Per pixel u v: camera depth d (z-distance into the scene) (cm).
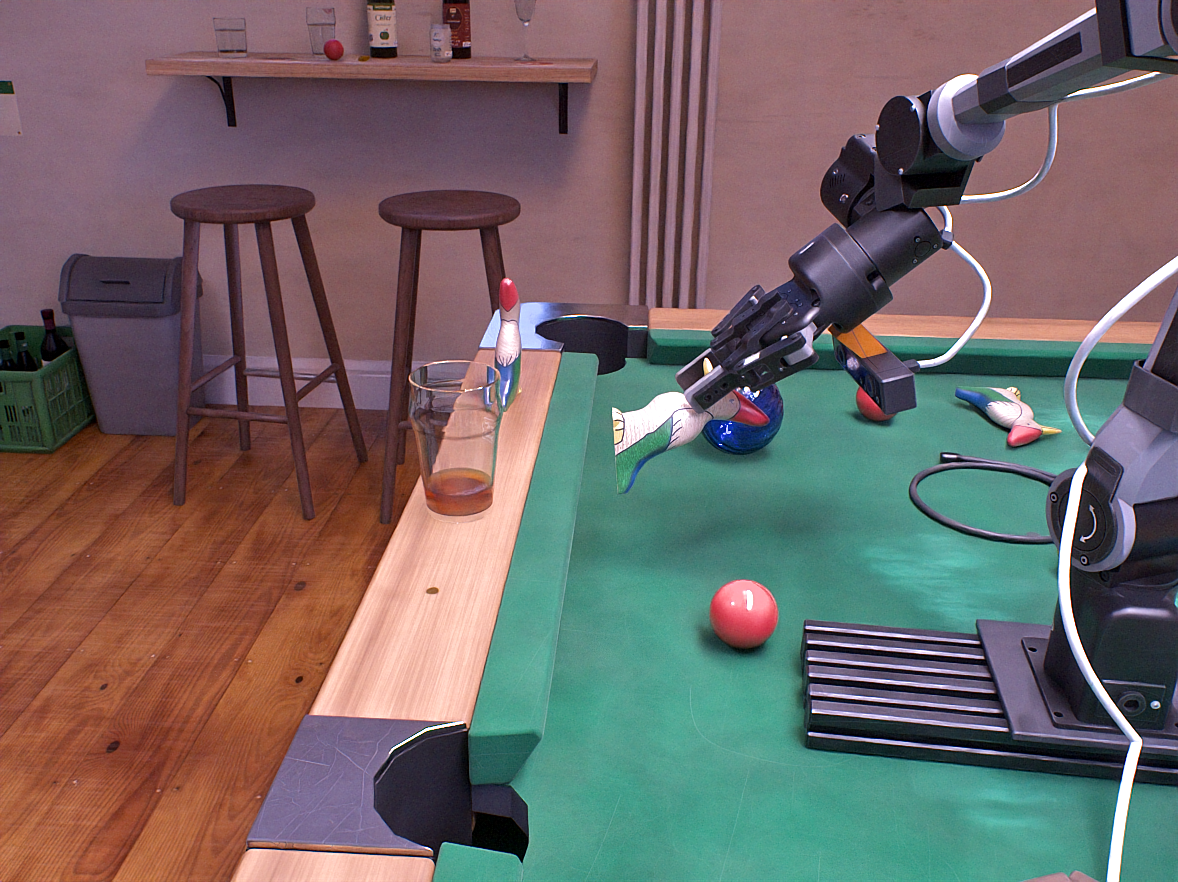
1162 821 64.2
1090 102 288.1
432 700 67.3
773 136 296.2
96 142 307.4
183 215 245.3
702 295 300.7
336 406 333.6
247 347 329.6
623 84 293.0
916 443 115.0
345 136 302.8
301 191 263.2
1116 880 57.6
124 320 296.5
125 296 295.3
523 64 268.2
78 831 170.5
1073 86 66.3
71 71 300.0
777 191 302.0
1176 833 63.3
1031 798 65.8
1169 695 64.3
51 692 202.7
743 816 64.1
